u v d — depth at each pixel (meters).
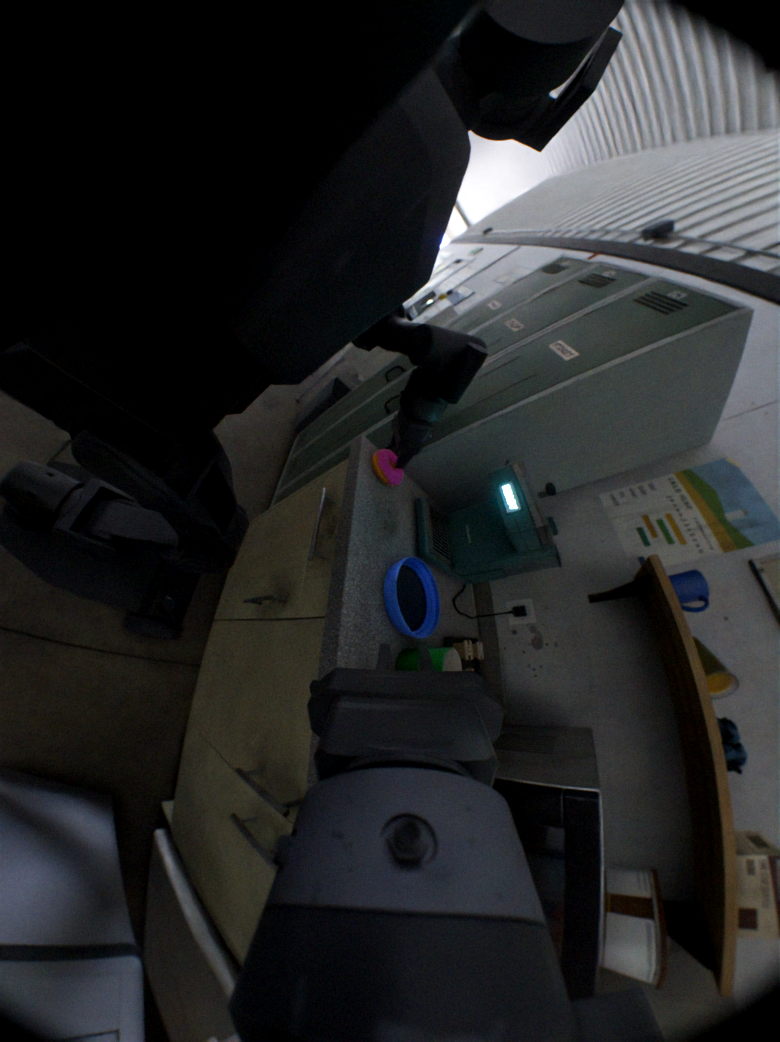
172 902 0.266
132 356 0.111
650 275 0.369
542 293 0.624
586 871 0.130
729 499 0.424
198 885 0.283
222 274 0.067
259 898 0.210
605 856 0.274
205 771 0.460
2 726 0.339
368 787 0.062
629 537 0.589
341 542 0.442
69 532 0.462
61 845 0.210
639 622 0.493
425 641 0.509
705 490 0.475
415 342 0.321
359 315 0.104
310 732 0.334
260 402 1.545
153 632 0.637
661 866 0.198
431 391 0.370
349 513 0.467
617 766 0.373
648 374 0.377
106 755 0.502
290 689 0.408
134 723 0.604
